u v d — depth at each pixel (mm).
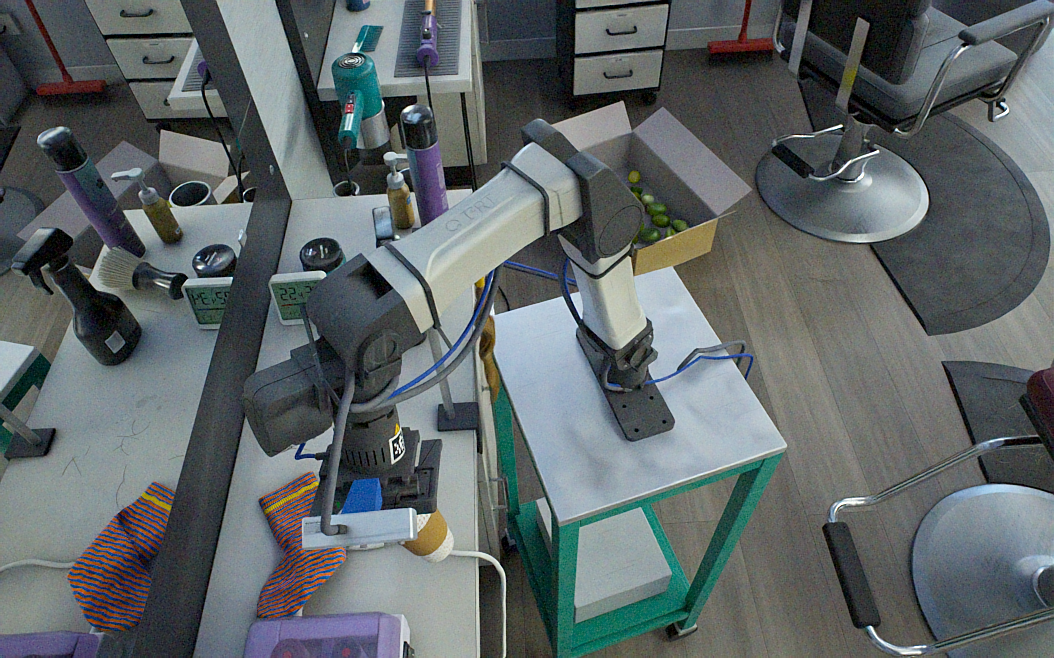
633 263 2240
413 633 836
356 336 543
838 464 1883
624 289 796
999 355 2076
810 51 2134
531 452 947
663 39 2627
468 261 588
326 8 1677
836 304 2217
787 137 2371
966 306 2181
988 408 1959
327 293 568
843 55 2065
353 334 544
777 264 2330
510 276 2343
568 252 745
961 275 2258
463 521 918
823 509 1808
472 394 1038
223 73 1034
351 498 606
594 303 800
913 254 2321
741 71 3014
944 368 2053
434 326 599
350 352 550
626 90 2794
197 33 953
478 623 850
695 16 3032
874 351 2102
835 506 1513
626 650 1620
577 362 1031
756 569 1722
